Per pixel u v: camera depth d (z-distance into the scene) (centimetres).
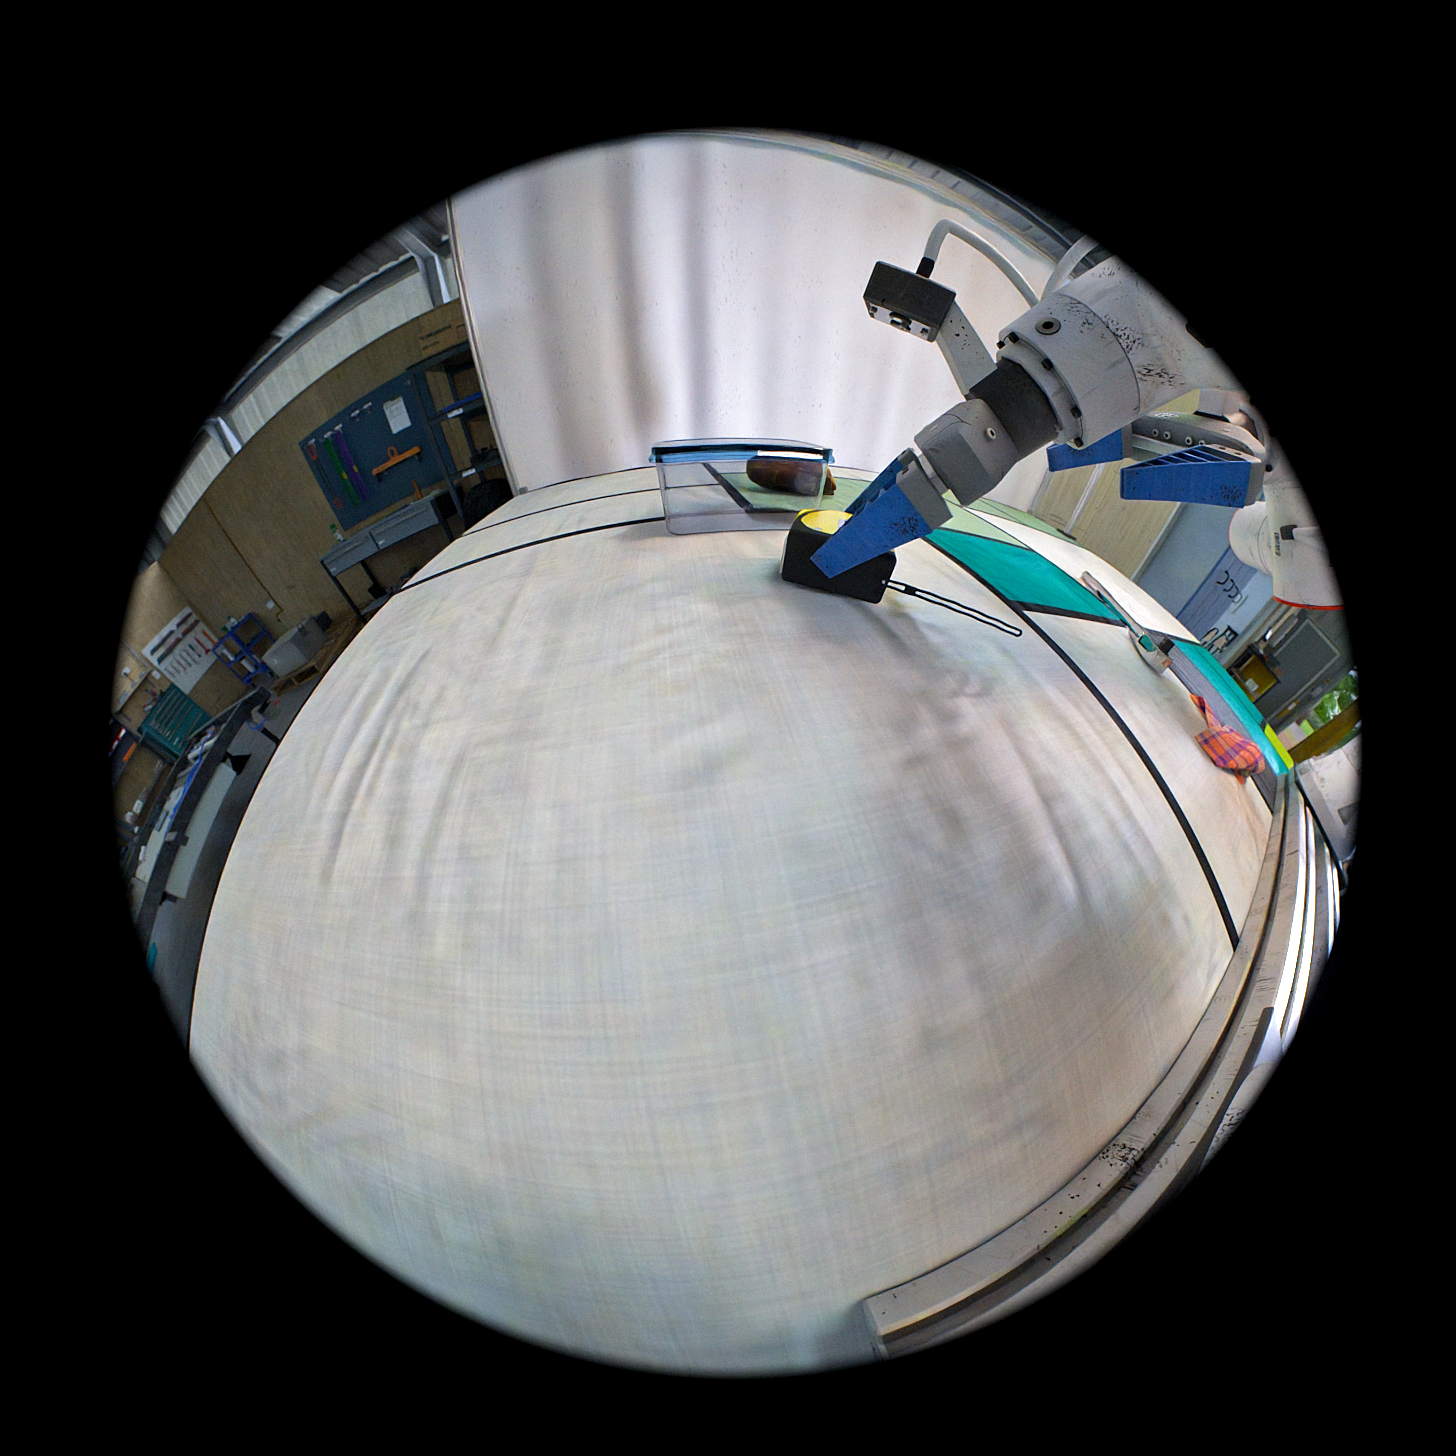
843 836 11.2
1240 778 11.4
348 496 130.1
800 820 11.6
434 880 9.6
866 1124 5.7
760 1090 6.5
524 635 18.7
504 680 16.1
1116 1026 5.6
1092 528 121.6
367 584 207.5
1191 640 34.1
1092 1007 6.3
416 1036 6.1
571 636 18.3
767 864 10.7
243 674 169.7
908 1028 7.3
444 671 17.0
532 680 16.0
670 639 17.8
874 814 11.7
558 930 9.1
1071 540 64.4
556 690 15.5
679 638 17.8
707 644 17.5
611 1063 6.8
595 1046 7.1
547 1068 6.5
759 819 11.6
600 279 24.5
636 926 9.4
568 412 48.8
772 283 29.8
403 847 10.2
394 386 86.7
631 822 11.5
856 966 8.6
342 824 10.4
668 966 8.7
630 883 10.2
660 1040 7.4
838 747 13.5
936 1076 6.3
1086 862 9.8
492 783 12.3
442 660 17.8
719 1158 5.2
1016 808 11.6
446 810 11.4
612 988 8.2
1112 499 98.5
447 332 64.1
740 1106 6.2
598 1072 6.6
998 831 11.1
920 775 12.7
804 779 12.6
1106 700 16.5
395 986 6.9
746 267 26.4
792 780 12.6
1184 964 5.8
